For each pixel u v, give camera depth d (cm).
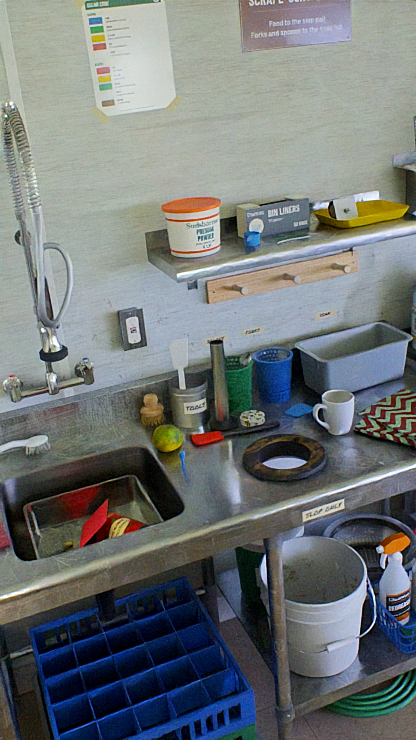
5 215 186.4
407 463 174.6
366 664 202.0
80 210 192.9
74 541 186.4
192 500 172.2
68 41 178.4
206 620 211.5
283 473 176.4
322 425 192.3
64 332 202.3
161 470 187.4
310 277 223.4
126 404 211.0
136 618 226.2
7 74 175.5
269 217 201.8
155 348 214.0
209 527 159.0
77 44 179.4
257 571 222.1
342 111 210.9
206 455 190.6
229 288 214.6
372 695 220.5
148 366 215.1
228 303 217.9
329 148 213.3
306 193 215.4
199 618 221.6
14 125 151.3
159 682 195.5
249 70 197.1
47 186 187.8
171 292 210.1
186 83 192.1
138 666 207.6
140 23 183.0
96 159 190.1
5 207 185.8
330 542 211.4
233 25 191.6
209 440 195.8
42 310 161.4
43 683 194.5
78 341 204.7
